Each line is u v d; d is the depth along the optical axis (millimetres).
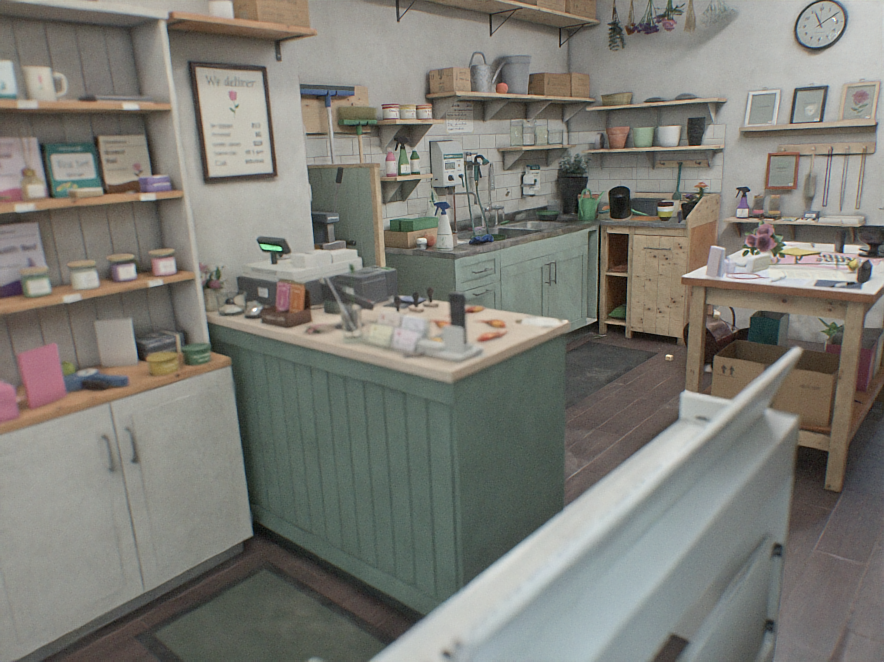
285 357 2256
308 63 3659
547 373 2147
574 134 5744
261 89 2709
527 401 2077
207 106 2543
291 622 2193
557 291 4790
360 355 1982
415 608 2100
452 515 1901
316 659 2028
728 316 5248
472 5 4450
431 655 1037
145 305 2452
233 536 2491
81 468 2028
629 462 1641
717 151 5015
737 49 4778
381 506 2109
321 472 2286
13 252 2059
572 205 5627
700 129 4926
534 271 4521
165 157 2318
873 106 4296
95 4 1986
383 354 1929
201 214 2597
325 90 3667
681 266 4762
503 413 1983
